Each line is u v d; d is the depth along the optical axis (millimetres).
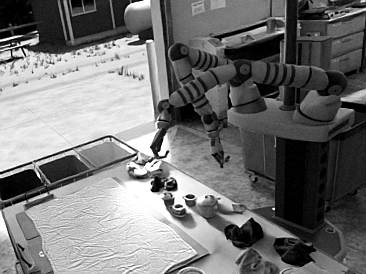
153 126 4907
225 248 1346
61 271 1390
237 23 4922
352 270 1088
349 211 2656
